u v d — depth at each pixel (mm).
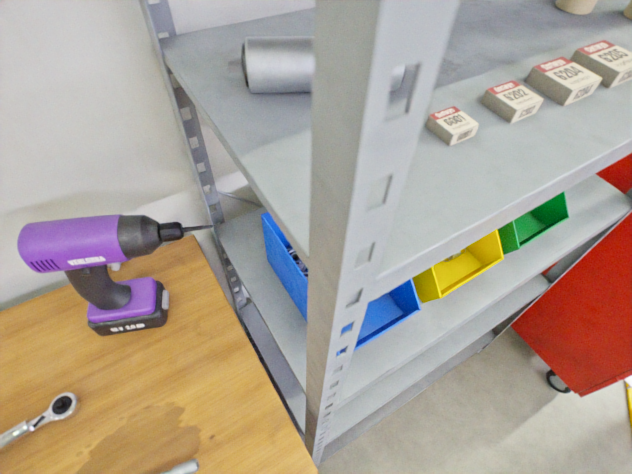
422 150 336
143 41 455
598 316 1112
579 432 1372
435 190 306
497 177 321
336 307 242
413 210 291
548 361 1362
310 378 433
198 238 760
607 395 1460
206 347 570
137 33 445
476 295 655
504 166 330
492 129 363
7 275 580
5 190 490
